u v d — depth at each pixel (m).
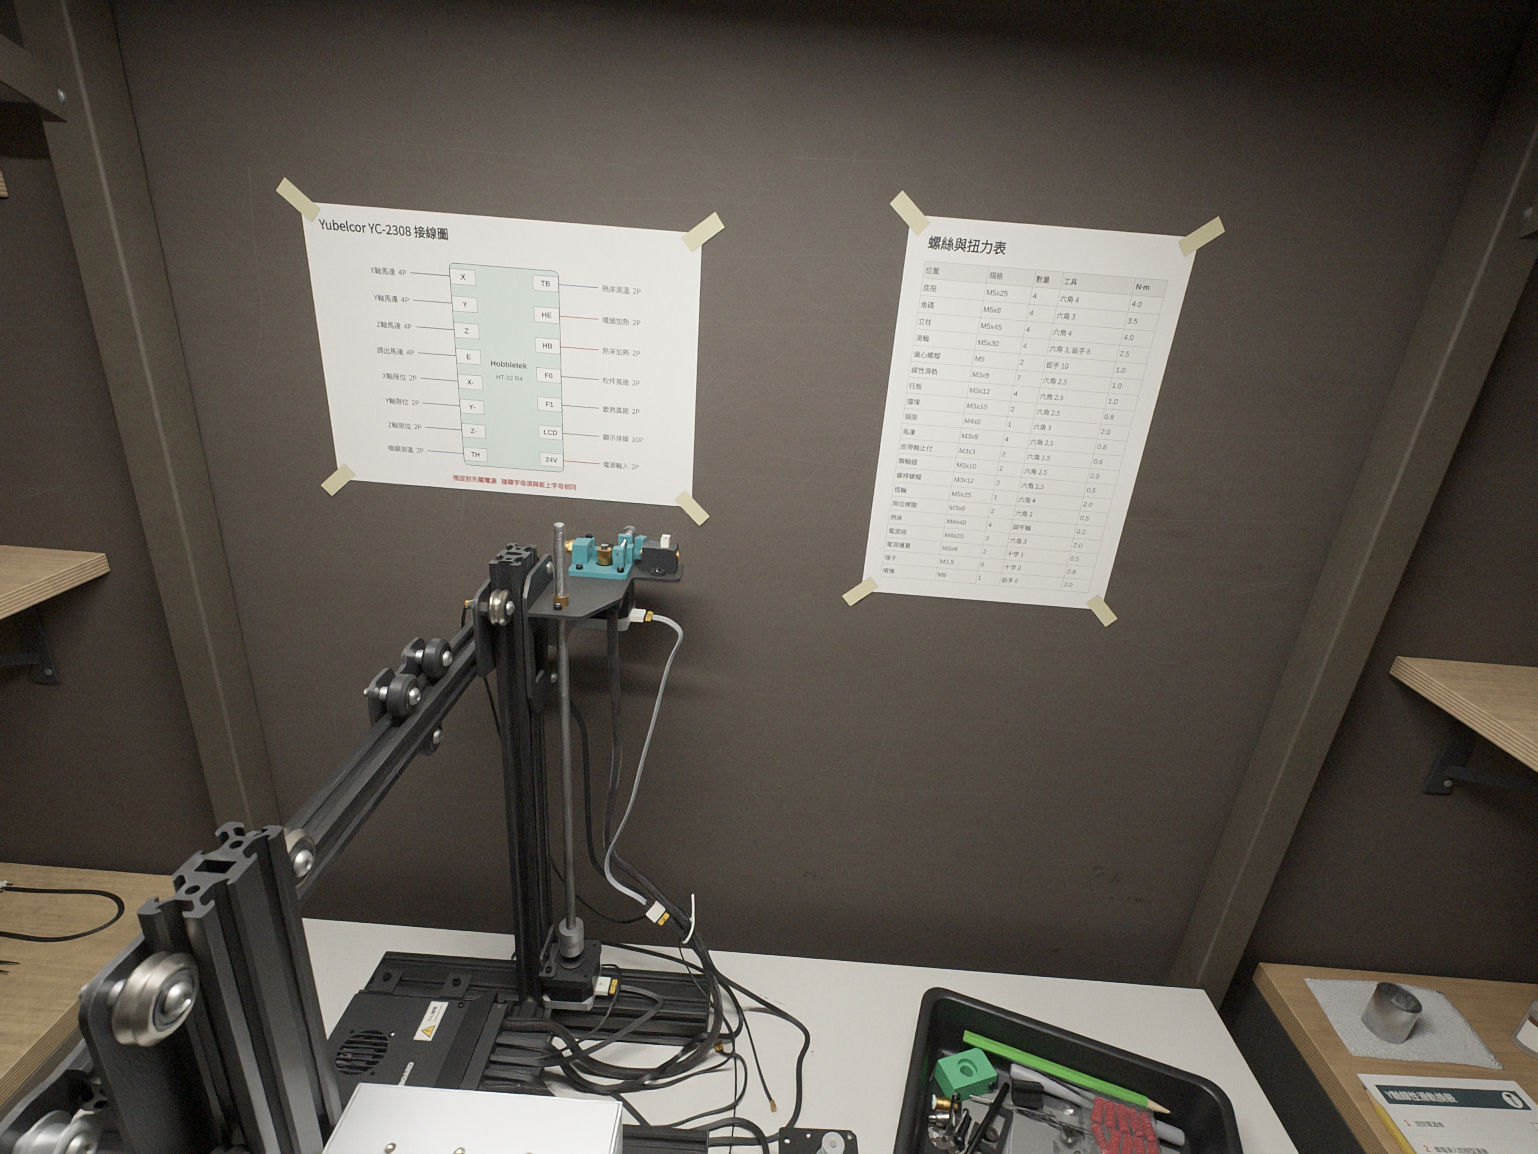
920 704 0.702
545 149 0.540
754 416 0.607
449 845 0.782
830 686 0.698
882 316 0.576
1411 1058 0.702
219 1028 0.242
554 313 0.581
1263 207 0.541
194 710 0.674
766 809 0.753
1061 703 0.698
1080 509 0.627
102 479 0.643
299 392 0.611
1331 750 0.708
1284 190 0.537
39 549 0.664
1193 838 0.751
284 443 0.627
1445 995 0.773
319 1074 0.299
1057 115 0.524
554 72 0.523
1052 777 0.729
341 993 0.685
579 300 0.577
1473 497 0.615
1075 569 0.647
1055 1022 0.711
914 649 0.681
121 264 0.535
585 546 0.574
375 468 0.631
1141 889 0.777
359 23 0.515
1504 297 0.516
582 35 0.514
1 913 0.736
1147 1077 0.621
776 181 0.544
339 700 0.719
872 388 0.596
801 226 0.554
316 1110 0.307
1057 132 0.527
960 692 0.696
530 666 0.521
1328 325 0.569
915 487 0.624
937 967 0.826
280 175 0.552
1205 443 0.605
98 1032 0.216
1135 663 0.680
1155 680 0.686
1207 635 0.668
